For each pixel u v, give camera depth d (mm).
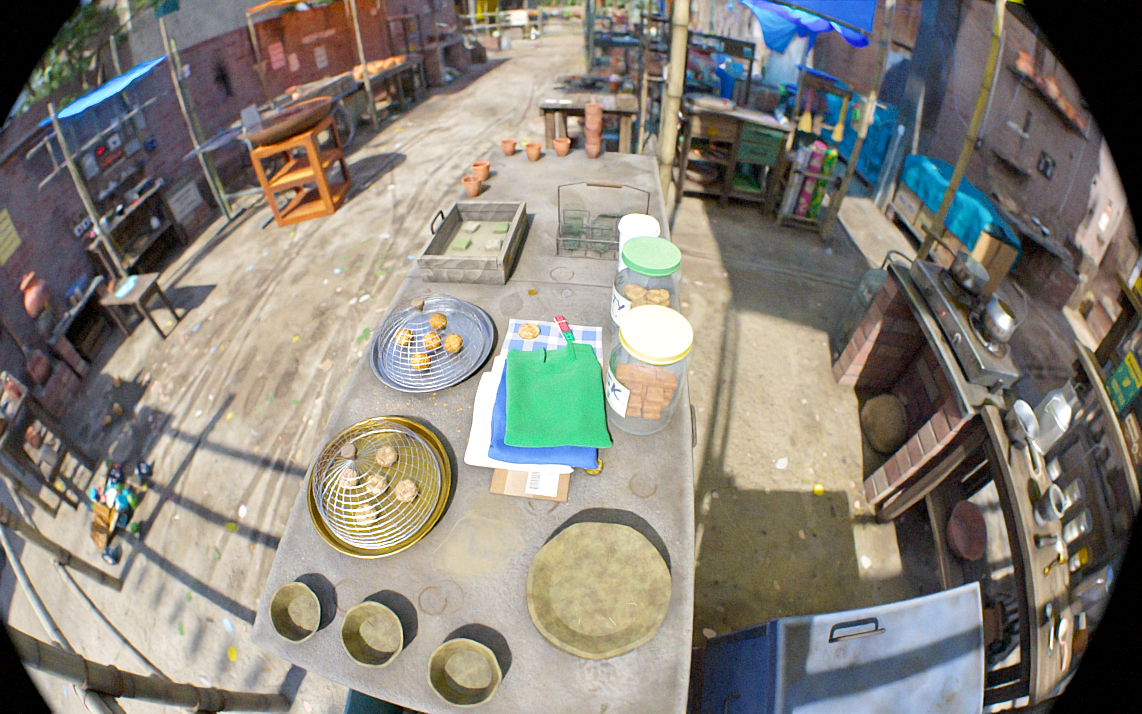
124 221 2532
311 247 2796
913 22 2861
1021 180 2097
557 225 1183
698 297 2271
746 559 1356
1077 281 2017
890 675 475
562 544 569
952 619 504
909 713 403
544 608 513
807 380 1876
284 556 585
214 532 1398
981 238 1862
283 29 3815
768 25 4756
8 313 1204
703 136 2536
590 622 504
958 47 1531
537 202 1281
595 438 693
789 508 1468
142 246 2653
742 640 720
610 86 2602
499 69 7251
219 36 2789
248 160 4239
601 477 686
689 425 745
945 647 469
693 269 2439
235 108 3649
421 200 3125
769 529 1422
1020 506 588
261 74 3790
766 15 4543
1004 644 707
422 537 622
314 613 526
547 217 1215
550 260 1070
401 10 6634
